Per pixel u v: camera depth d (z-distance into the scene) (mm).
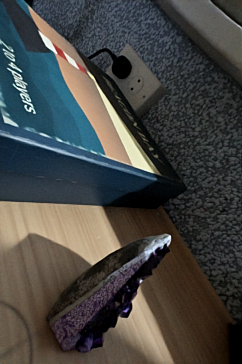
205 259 339
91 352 135
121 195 234
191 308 240
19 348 113
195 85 378
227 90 347
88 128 185
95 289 120
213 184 343
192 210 359
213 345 229
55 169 144
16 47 182
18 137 113
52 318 124
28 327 119
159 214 337
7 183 140
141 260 120
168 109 404
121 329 159
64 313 120
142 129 342
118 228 233
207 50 352
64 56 272
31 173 137
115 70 419
